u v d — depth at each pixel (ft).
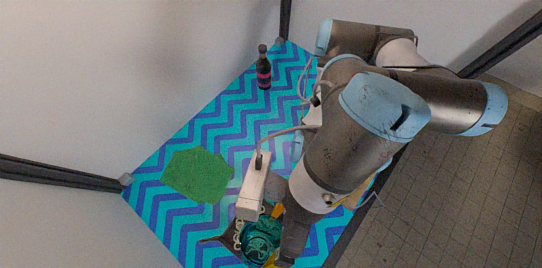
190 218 1.918
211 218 1.918
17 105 1.093
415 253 4.070
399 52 1.025
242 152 2.182
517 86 5.259
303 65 2.660
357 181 0.562
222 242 1.720
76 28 1.085
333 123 0.524
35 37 0.993
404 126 0.424
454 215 4.354
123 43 1.298
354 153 0.496
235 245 1.823
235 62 2.357
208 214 1.932
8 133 1.136
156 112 1.864
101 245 1.275
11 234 0.941
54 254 1.011
